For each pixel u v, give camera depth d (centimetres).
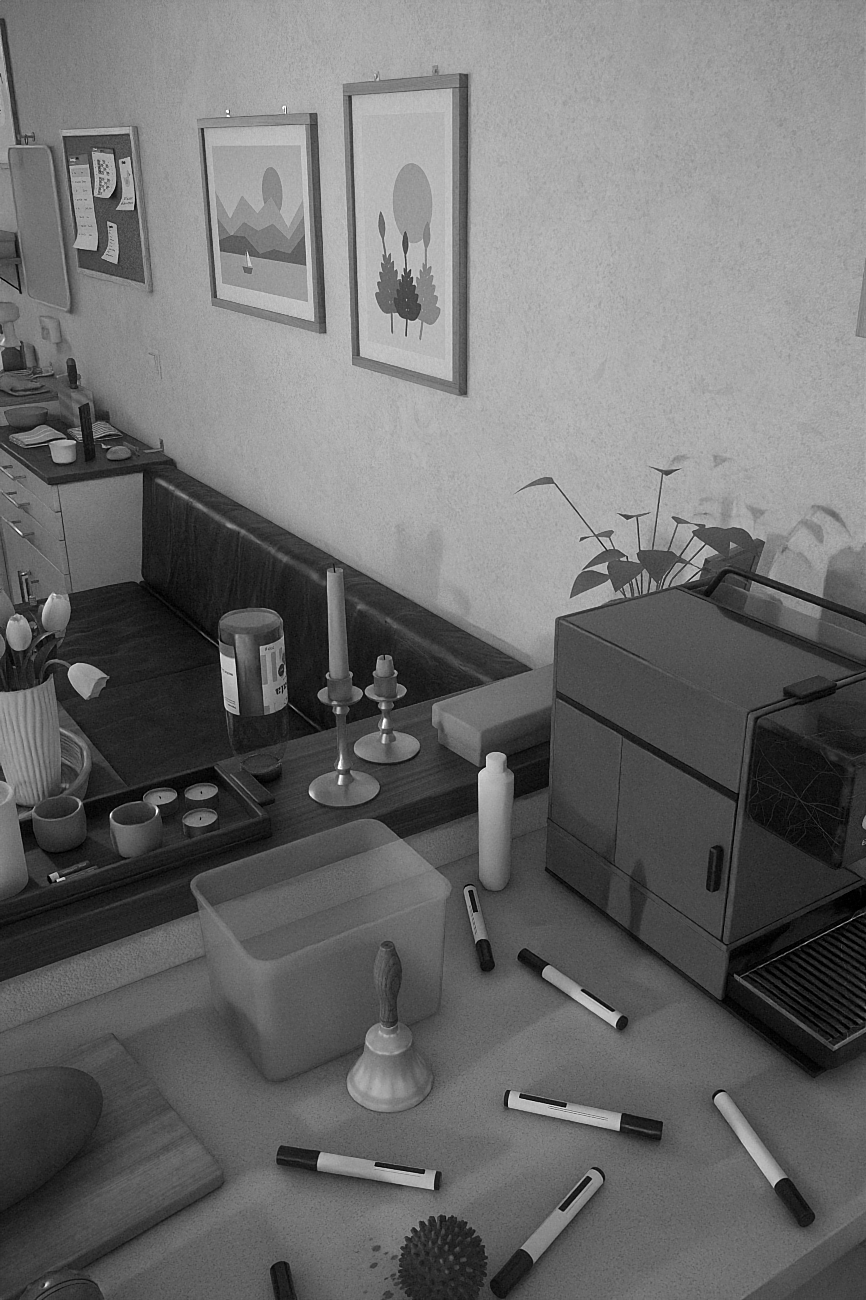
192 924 125.9
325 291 263.5
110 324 393.8
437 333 227.2
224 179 291.9
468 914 134.3
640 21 167.6
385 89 222.1
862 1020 115.1
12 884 116.9
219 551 310.8
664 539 187.6
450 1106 107.5
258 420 309.8
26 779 182.7
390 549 264.8
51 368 455.4
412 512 252.8
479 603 238.3
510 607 229.1
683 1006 119.8
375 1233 95.0
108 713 278.1
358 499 272.4
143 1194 96.5
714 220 164.3
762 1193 98.4
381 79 226.0
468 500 233.2
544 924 132.5
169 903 120.9
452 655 225.2
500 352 213.3
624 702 120.6
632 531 193.7
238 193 287.0
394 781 139.6
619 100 174.5
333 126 244.7
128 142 340.6
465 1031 116.6
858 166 143.4
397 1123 105.7
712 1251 93.3
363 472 267.4
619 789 125.0
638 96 171.1
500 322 211.3
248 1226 95.7
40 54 392.5
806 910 121.6
